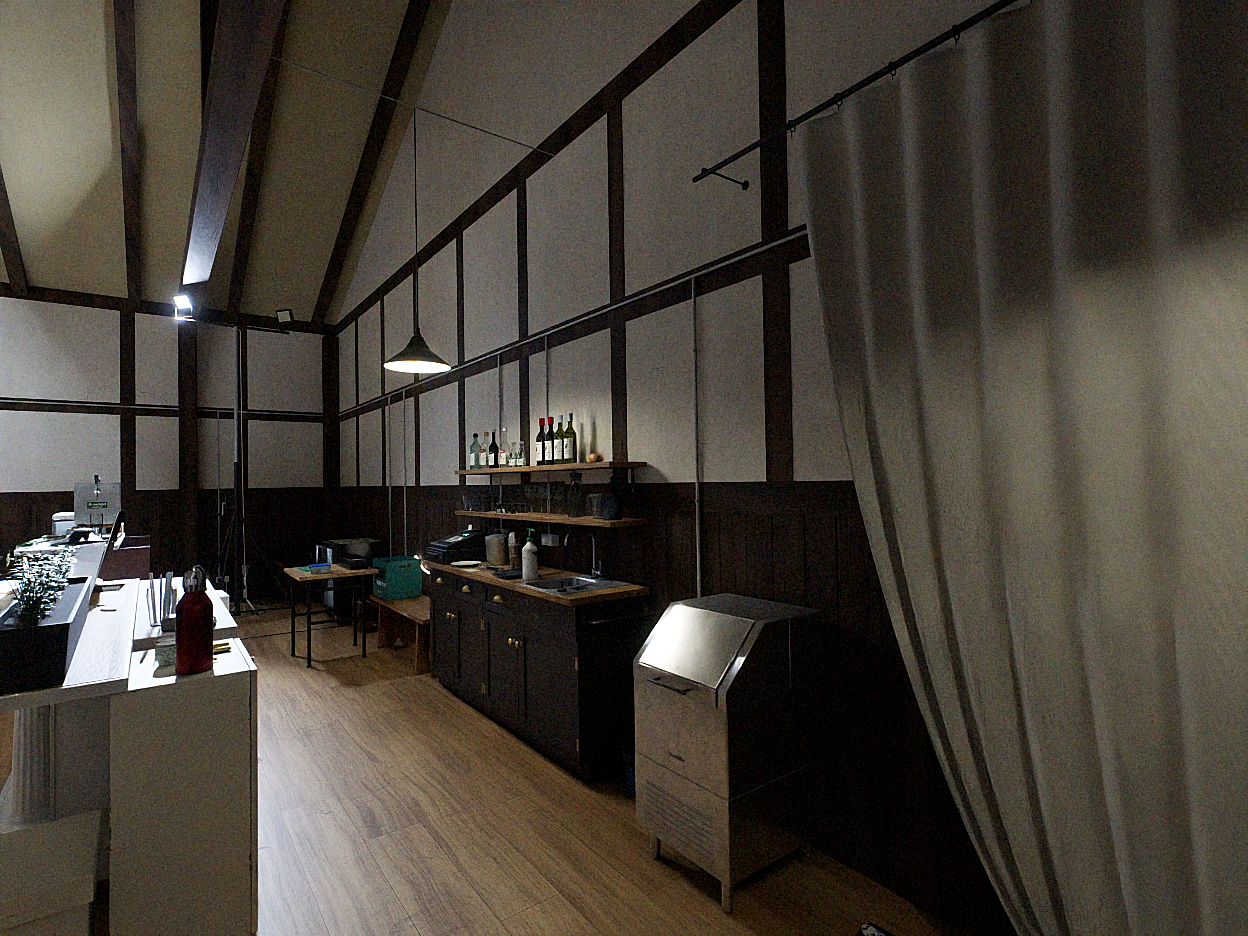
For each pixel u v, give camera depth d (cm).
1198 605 135.3
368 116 613.3
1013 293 164.2
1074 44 151.1
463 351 521.6
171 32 507.6
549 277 409.3
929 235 179.8
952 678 179.9
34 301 696.4
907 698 216.5
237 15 274.9
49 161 576.8
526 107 433.4
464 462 520.8
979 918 198.2
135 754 180.8
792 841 224.8
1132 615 146.7
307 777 314.4
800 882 226.5
